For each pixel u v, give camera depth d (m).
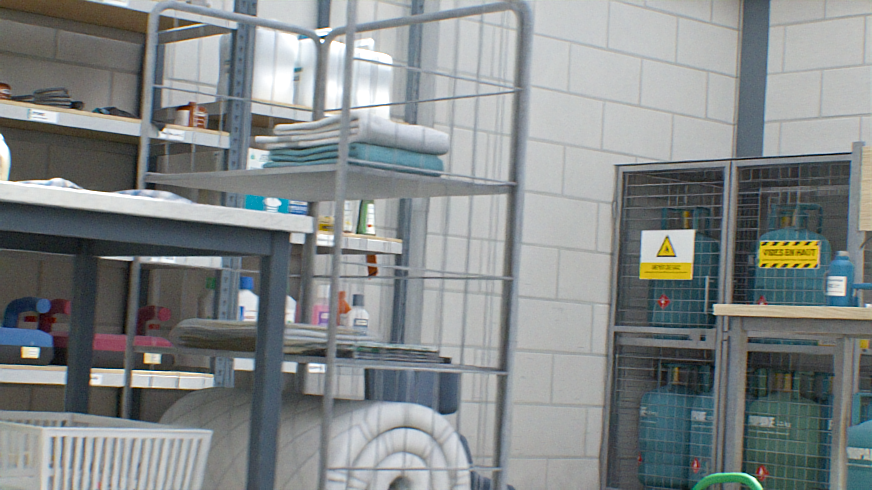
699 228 8.587
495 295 7.757
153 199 3.476
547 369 7.949
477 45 7.699
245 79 6.189
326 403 3.768
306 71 6.446
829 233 8.277
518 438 7.835
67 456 3.530
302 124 4.101
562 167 8.017
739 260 8.649
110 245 4.201
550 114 7.969
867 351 7.275
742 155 8.689
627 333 8.090
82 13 6.280
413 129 4.043
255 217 3.626
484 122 7.722
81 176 6.486
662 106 8.430
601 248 8.167
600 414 8.156
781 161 7.509
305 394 4.206
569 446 8.032
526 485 7.863
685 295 8.035
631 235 8.292
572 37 8.059
